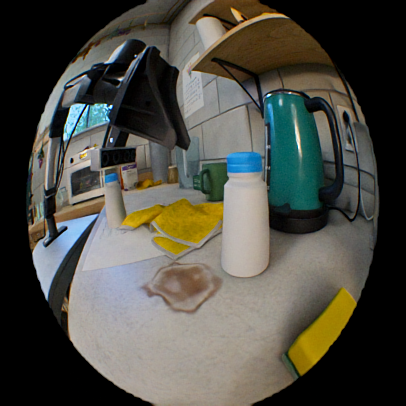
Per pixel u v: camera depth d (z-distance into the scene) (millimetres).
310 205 206
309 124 190
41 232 400
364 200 151
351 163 203
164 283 156
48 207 247
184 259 202
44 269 104
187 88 972
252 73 431
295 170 212
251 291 132
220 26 305
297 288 114
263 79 432
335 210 258
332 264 115
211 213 353
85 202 765
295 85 319
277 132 228
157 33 1062
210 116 798
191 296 137
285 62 289
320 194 197
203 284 152
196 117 936
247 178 145
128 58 150
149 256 210
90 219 493
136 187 917
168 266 187
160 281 160
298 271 137
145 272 175
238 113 607
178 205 339
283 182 231
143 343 79
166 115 141
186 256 208
